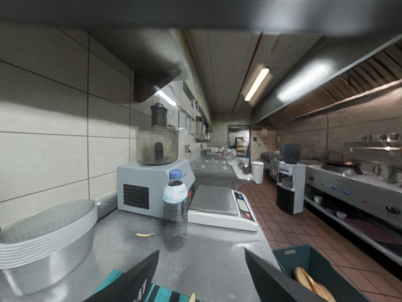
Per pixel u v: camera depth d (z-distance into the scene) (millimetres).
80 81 277
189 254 216
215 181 829
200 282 170
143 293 56
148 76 469
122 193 334
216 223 290
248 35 1194
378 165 980
